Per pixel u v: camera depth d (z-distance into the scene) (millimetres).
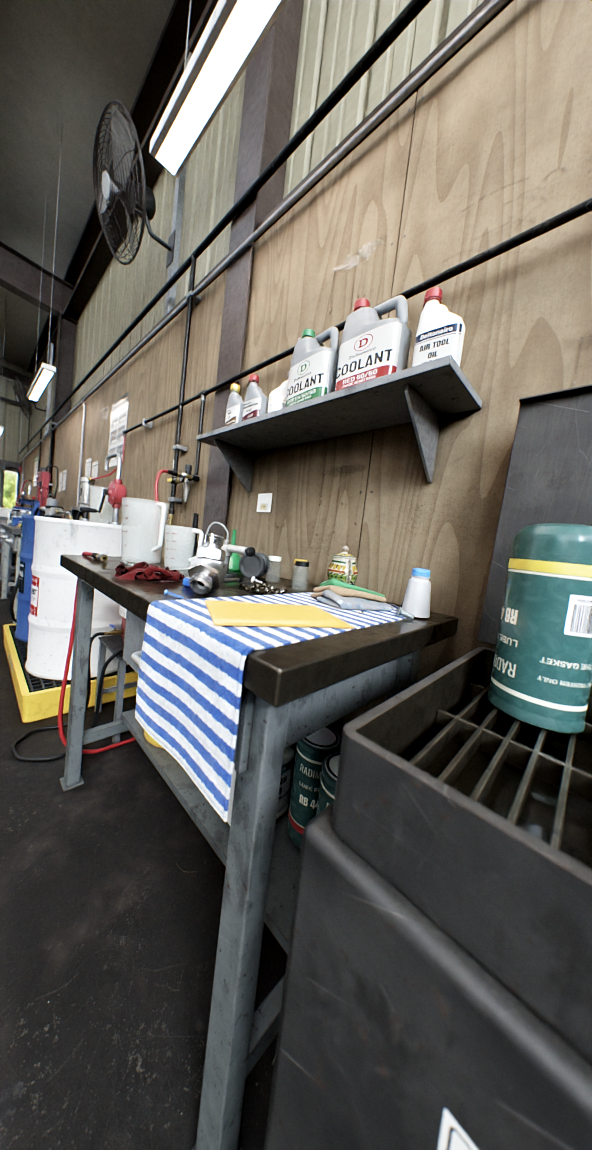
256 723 443
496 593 665
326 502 1132
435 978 223
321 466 1154
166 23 2344
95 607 1750
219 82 1014
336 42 1438
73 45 2598
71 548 1674
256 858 448
